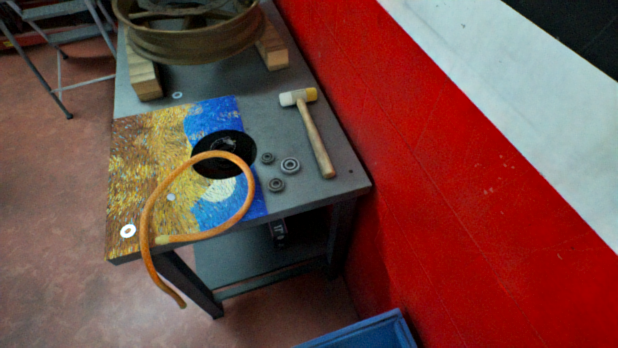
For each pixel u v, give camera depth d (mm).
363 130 757
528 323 400
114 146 828
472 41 371
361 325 744
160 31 839
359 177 778
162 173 778
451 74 419
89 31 2200
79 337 1274
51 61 2370
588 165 281
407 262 708
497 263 427
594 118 267
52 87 2192
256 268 1247
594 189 282
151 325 1303
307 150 828
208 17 1004
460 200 469
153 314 1328
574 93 277
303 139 851
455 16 386
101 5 2067
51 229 1555
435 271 596
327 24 807
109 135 1930
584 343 331
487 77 363
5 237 1528
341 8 700
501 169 378
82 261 1461
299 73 1022
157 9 885
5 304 1346
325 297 1376
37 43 2376
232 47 949
